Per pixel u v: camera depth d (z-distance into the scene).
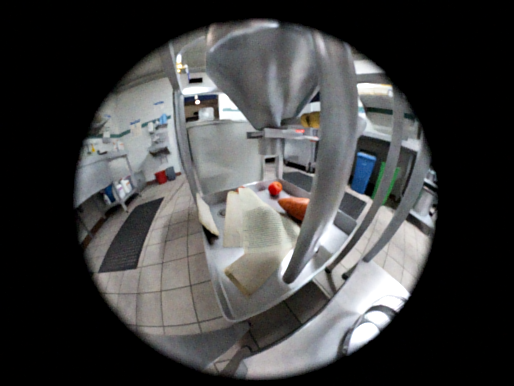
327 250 0.273
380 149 0.972
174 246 0.609
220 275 0.231
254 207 0.370
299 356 0.075
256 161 0.687
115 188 0.716
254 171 0.717
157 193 1.433
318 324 0.147
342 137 0.052
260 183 0.613
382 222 0.647
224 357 0.123
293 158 2.103
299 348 0.097
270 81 0.118
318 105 1.315
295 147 1.952
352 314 0.132
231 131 0.525
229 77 0.123
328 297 0.320
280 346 0.112
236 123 0.513
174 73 0.118
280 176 0.667
